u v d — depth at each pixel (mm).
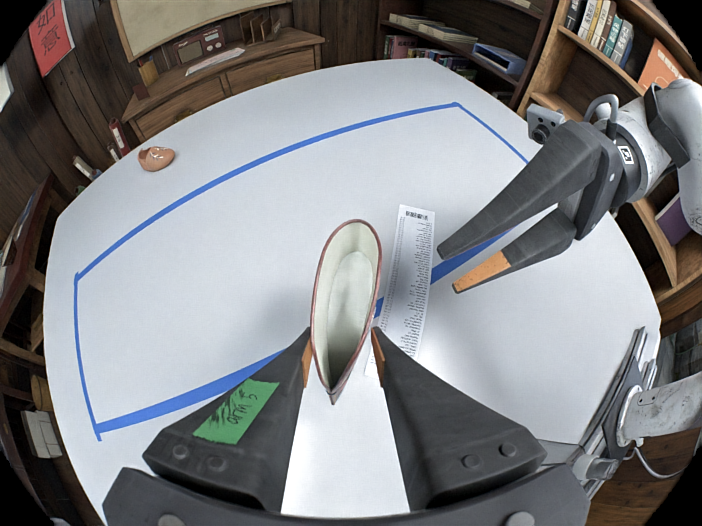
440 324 309
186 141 485
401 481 215
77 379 222
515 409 250
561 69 491
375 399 267
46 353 219
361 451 236
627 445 126
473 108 567
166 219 379
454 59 799
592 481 128
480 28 723
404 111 526
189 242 357
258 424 55
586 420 217
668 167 70
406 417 63
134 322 291
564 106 568
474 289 330
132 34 419
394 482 215
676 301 330
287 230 368
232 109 540
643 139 67
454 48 711
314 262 345
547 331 298
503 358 284
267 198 395
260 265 342
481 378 274
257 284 329
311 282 332
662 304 430
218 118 523
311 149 451
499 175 440
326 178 416
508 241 368
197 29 589
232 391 70
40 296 697
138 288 317
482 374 276
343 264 186
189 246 354
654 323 273
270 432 53
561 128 90
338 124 491
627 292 321
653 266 449
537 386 261
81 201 420
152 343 280
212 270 336
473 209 395
